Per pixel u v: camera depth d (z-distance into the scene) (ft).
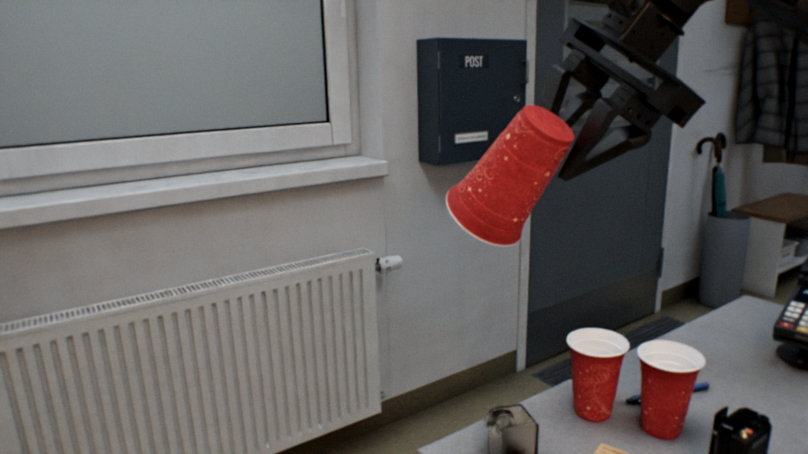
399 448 6.155
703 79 8.938
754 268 10.082
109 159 4.711
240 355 5.017
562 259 7.743
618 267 8.542
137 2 4.661
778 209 10.122
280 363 5.292
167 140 4.945
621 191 8.204
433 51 5.574
